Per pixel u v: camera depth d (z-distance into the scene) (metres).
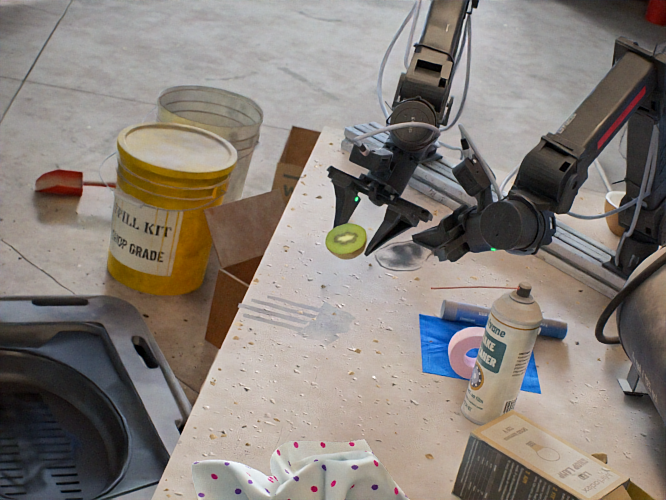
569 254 2.335
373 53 6.019
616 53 2.007
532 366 2.046
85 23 5.635
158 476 2.781
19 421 2.945
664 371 1.842
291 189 4.043
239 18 6.073
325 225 2.319
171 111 4.205
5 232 3.963
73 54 5.300
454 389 1.947
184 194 3.697
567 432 1.907
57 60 5.213
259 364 1.900
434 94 2.099
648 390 1.918
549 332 2.122
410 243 2.326
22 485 2.758
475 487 1.699
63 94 4.935
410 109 2.038
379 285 2.173
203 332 3.713
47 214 4.112
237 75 5.446
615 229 2.517
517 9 7.145
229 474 1.613
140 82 5.180
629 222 2.239
